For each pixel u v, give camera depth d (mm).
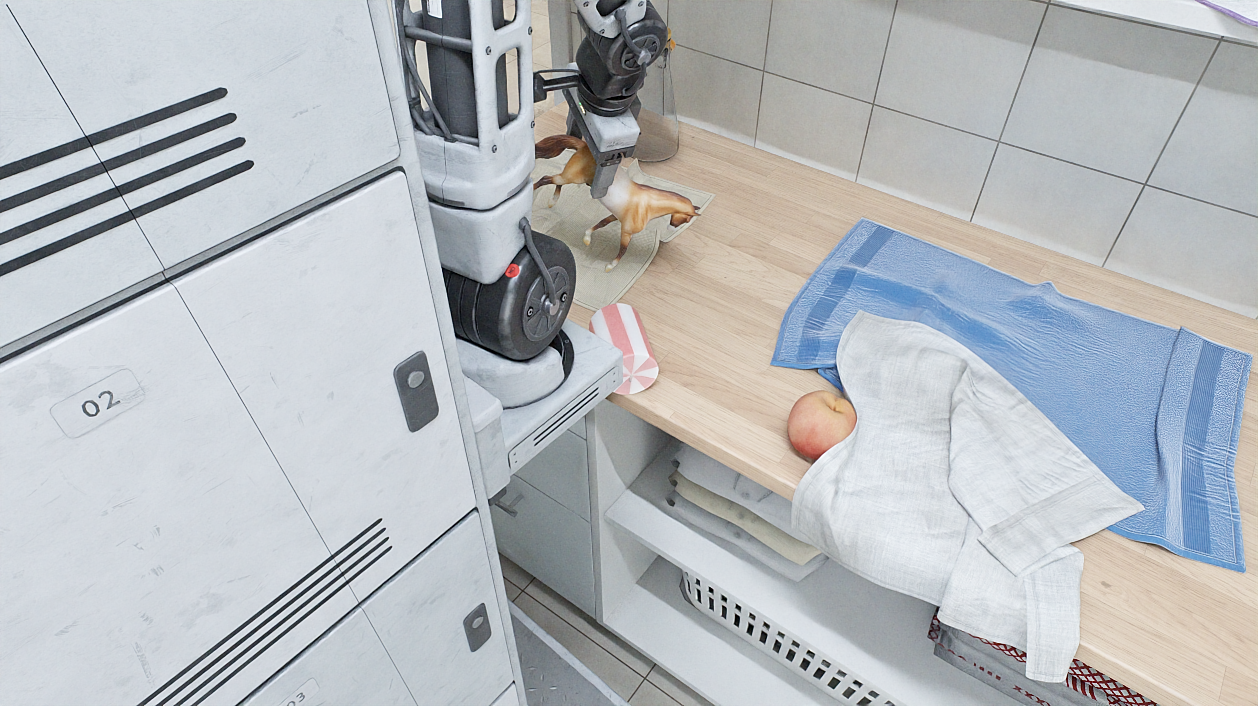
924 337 1106
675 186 1397
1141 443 988
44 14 280
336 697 604
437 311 500
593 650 1706
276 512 469
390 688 657
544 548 1592
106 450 370
